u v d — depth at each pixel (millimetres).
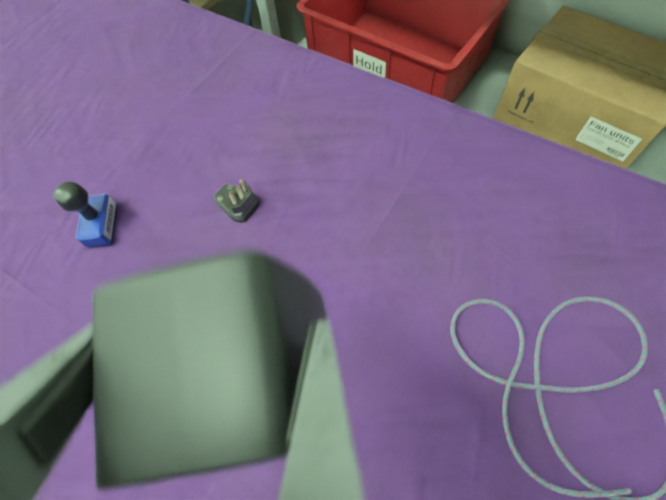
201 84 683
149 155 622
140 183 599
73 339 99
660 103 771
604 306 482
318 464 64
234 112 651
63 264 547
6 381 482
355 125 625
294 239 544
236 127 637
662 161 905
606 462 413
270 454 82
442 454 424
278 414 85
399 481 415
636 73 807
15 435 78
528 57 843
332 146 610
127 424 88
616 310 479
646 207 537
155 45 733
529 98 879
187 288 93
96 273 538
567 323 476
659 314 475
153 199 585
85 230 532
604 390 442
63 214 582
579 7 921
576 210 540
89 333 101
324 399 76
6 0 818
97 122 658
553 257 513
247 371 86
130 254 548
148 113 660
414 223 545
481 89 1028
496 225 537
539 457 418
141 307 94
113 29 759
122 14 778
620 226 527
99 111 668
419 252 526
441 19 1064
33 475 82
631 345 461
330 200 568
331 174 587
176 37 739
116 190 596
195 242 551
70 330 505
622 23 897
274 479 422
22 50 747
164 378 88
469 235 533
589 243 519
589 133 852
